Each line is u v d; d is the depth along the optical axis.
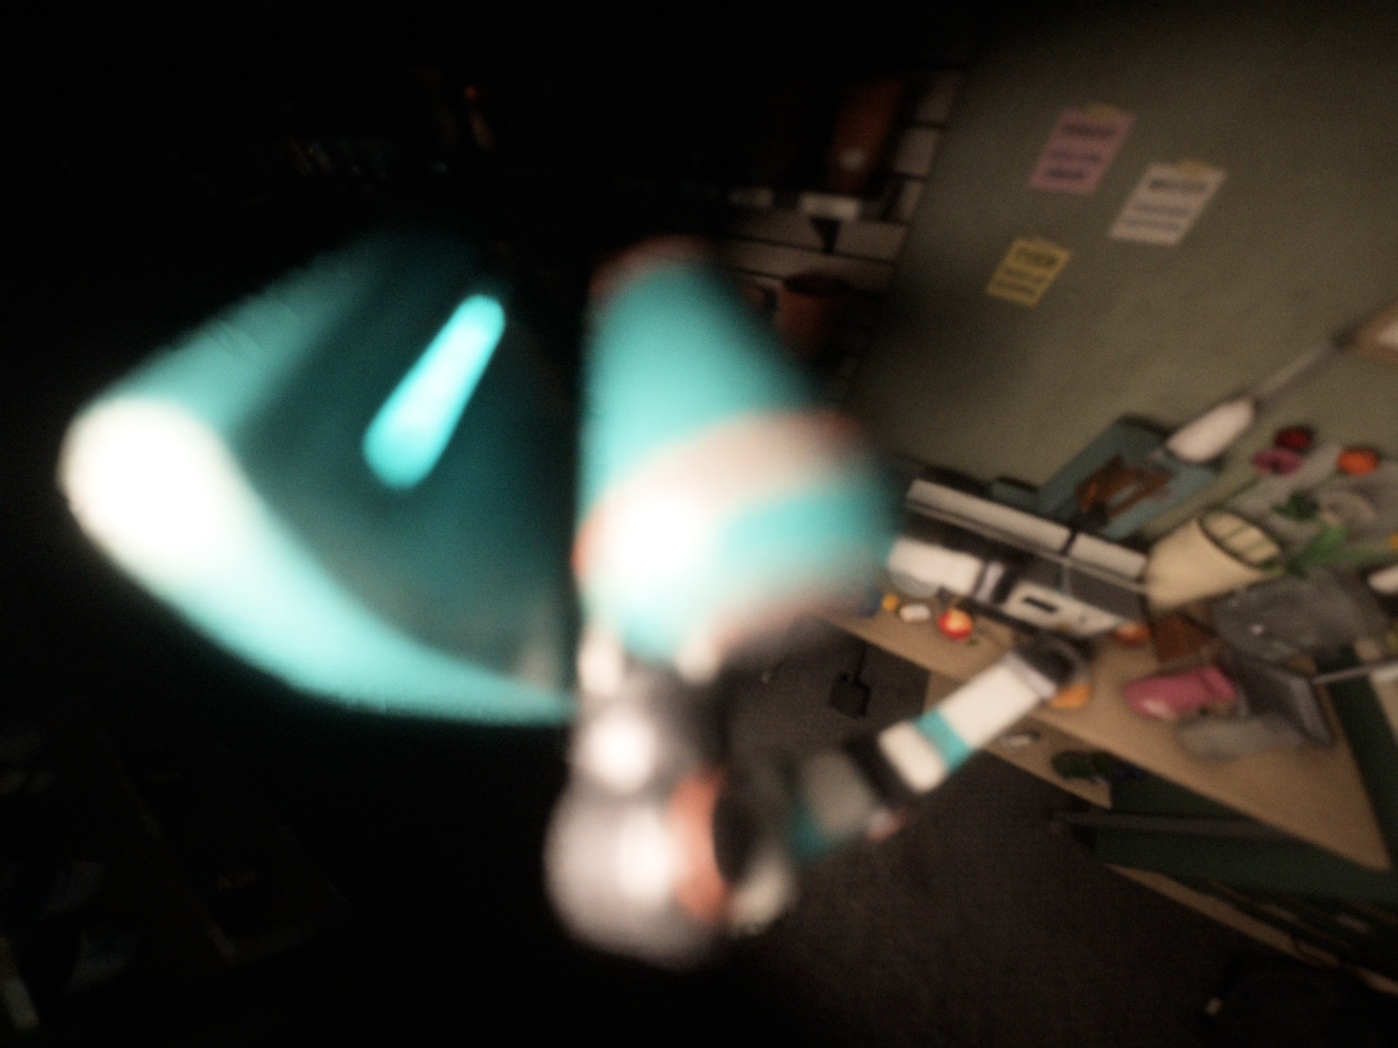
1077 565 0.714
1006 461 1.007
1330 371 0.586
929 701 1.251
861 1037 0.914
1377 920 0.623
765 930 1.050
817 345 0.825
